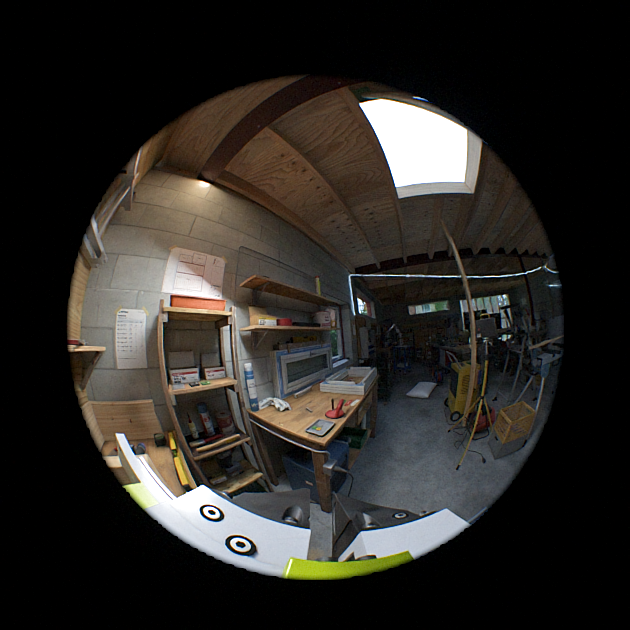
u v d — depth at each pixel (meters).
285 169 0.848
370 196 1.229
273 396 1.104
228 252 0.878
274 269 1.273
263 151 0.581
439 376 2.418
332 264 2.380
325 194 1.243
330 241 2.240
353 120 0.287
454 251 1.094
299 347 1.423
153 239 0.380
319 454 0.541
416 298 6.166
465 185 0.467
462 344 1.969
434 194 0.782
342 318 2.790
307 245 1.791
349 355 2.695
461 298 4.683
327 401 1.001
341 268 2.717
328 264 2.246
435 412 1.518
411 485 0.546
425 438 1.089
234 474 0.522
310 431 0.605
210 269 0.765
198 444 0.426
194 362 0.645
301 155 0.612
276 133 0.364
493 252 1.205
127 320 0.298
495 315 3.329
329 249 2.227
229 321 0.664
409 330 6.295
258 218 1.113
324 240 2.120
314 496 0.607
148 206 0.252
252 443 0.627
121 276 0.235
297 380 1.267
